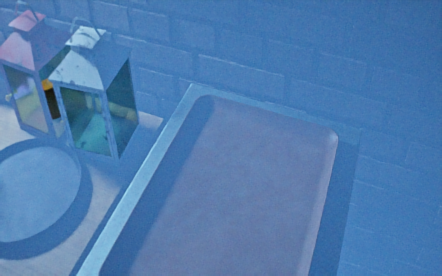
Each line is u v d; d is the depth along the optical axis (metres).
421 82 0.945
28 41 1.043
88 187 1.085
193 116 0.964
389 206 1.189
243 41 1.057
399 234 1.231
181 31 1.108
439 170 1.058
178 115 0.982
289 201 0.822
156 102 1.283
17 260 0.945
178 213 0.801
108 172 1.118
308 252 0.741
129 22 1.155
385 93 0.994
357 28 0.931
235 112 0.978
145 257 0.740
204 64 1.138
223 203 0.817
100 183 1.094
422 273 1.283
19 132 1.212
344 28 0.945
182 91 1.219
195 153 0.900
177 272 0.723
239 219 0.794
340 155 0.906
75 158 1.125
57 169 1.113
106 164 1.136
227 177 0.859
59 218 0.991
